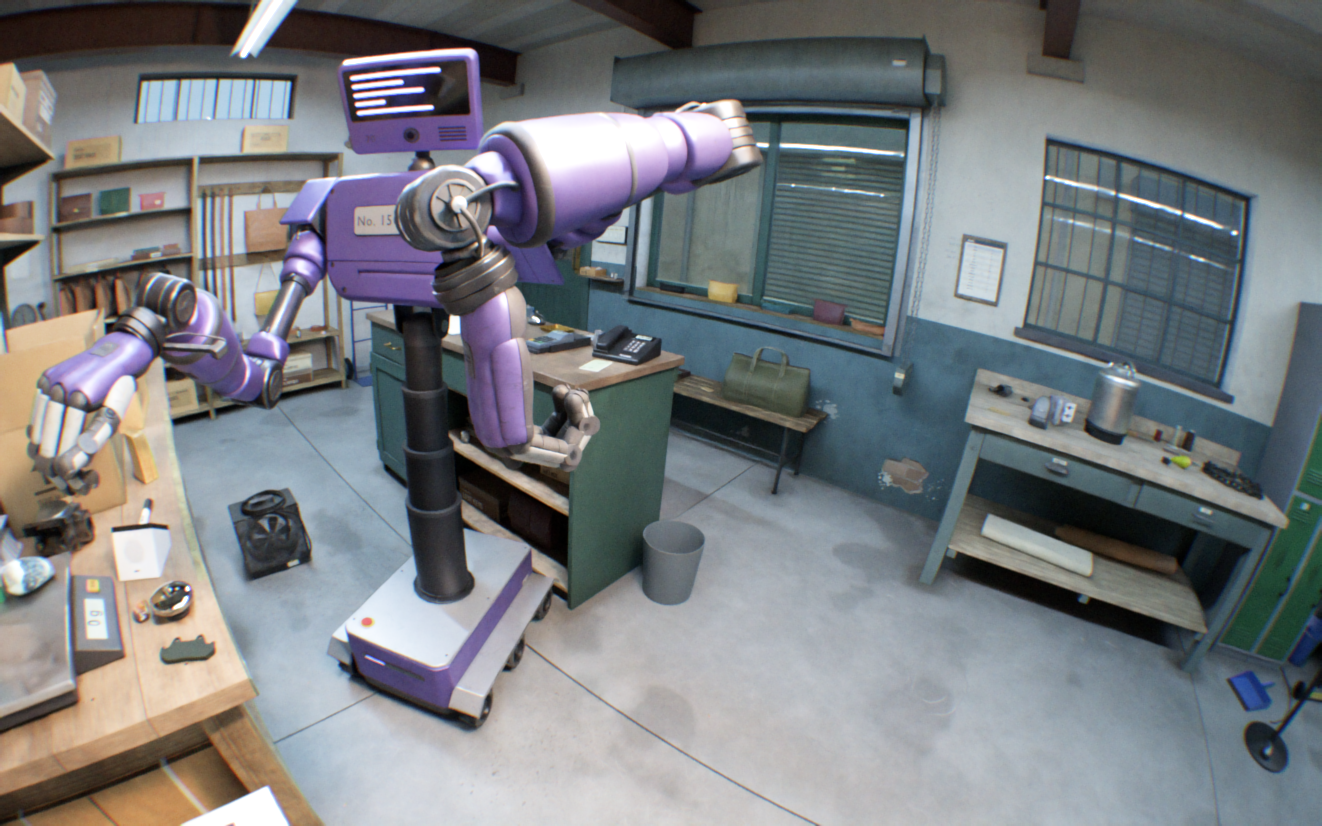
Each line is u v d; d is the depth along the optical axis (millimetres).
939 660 1656
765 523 2628
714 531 2529
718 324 3374
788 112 2682
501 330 493
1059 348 2099
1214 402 1540
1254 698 935
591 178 503
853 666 1662
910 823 1017
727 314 3300
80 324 768
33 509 516
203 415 3138
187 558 628
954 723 1352
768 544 2441
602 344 1871
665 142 580
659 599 1976
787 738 1365
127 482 773
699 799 1157
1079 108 1709
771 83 2449
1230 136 1164
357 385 4109
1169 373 1690
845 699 1511
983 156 2123
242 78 2827
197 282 2766
